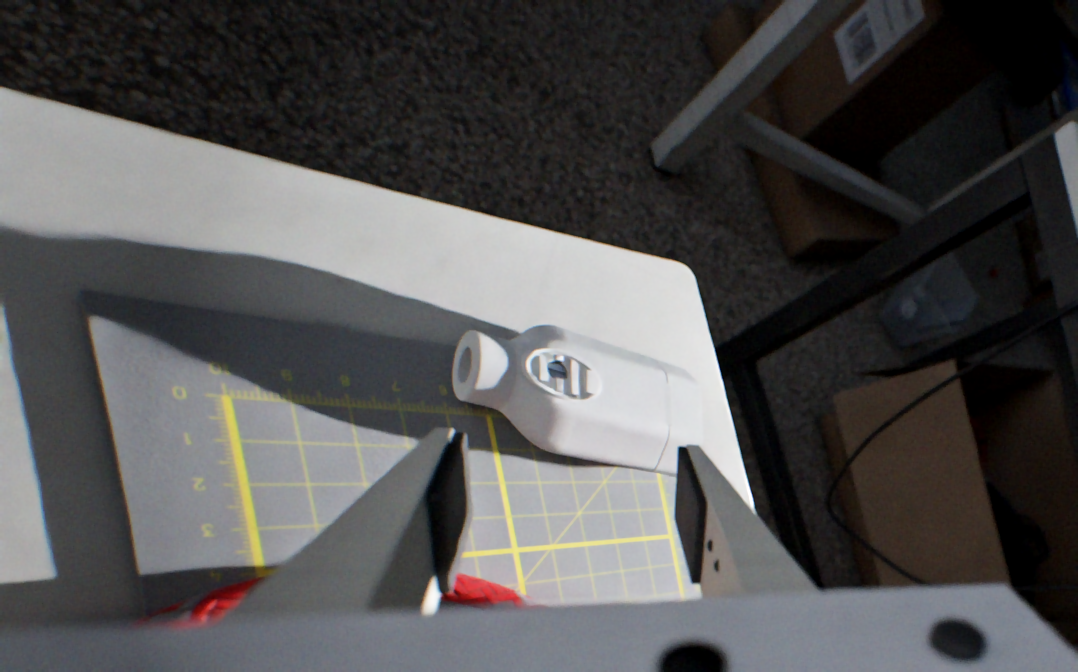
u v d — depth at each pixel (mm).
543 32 1103
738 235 1349
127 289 150
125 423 143
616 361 205
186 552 146
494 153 998
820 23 986
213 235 161
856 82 1261
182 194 159
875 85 1264
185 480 148
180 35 770
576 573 204
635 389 207
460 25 1002
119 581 141
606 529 214
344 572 87
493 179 989
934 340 1877
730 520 122
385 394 177
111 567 140
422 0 969
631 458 210
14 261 140
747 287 1340
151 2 759
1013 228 2465
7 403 136
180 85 760
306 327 168
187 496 147
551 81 1095
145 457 144
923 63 1251
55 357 141
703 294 1248
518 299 211
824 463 1418
